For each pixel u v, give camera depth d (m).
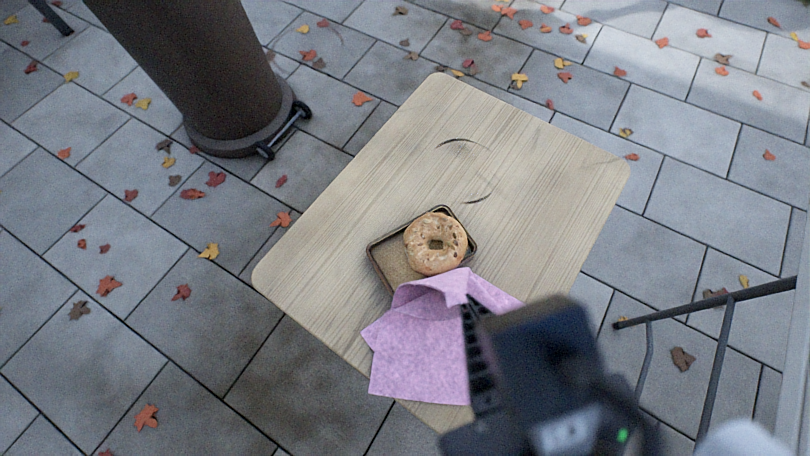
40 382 1.044
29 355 1.077
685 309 0.781
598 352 0.133
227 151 1.323
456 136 0.553
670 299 1.092
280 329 1.086
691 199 1.234
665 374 1.006
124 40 0.942
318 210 0.505
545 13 1.658
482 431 0.184
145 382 1.035
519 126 0.558
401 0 1.726
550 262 0.465
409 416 0.980
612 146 1.335
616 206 1.230
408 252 0.437
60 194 1.315
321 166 1.335
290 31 1.655
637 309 1.083
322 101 1.470
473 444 0.181
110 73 1.572
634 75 1.480
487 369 0.246
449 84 0.599
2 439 0.984
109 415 1.002
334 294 0.454
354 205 0.507
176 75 1.033
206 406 1.003
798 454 0.318
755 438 0.130
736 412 0.962
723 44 1.541
